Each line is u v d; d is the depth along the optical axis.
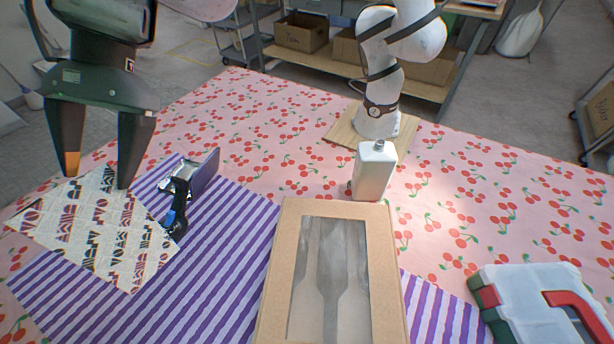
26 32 2.303
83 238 0.263
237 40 2.730
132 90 0.249
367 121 0.828
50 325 0.506
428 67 2.013
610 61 2.833
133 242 0.298
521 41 2.772
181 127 0.950
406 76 2.157
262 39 2.993
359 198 0.689
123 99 0.250
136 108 0.254
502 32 3.146
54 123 0.273
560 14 3.969
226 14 0.309
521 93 2.409
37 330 0.502
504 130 2.038
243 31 3.727
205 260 0.594
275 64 2.949
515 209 0.669
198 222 0.665
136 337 0.490
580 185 0.718
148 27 0.264
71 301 0.537
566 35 3.374
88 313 0.521
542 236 0.615
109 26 0.240
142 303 0.532
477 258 0.582
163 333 0.494
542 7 2.803
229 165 0.807
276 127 0.935
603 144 1.554
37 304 0.534
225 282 0.558
